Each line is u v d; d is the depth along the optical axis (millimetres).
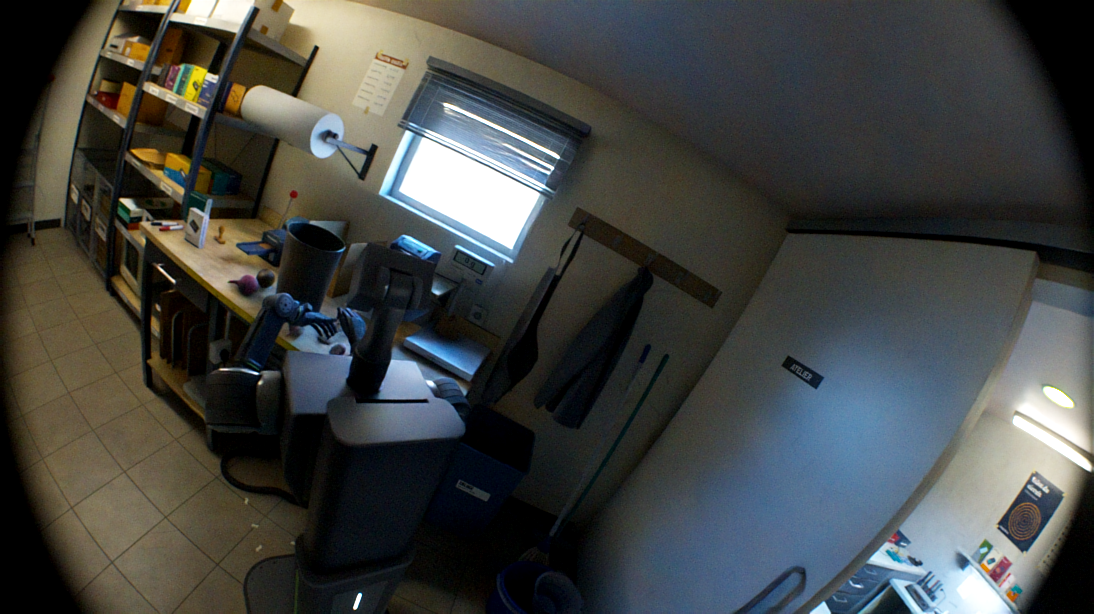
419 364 1215
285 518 1112
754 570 738
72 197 1118
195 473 985
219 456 1130
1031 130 221
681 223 1463
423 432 435
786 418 945
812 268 1130
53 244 1015
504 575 1202
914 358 597
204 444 1120
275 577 739
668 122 1295
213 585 699
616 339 1540
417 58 1343
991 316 418
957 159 447
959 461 1581
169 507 793
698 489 1168
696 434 1375
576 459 1785
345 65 1356
